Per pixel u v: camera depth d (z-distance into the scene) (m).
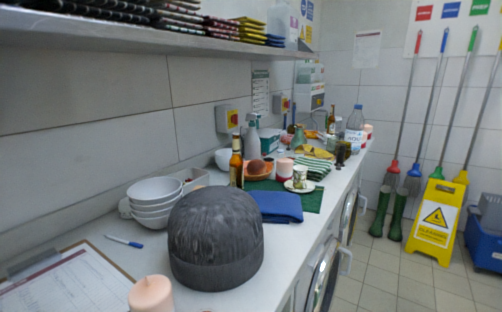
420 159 2.144
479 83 1.806
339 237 1.382
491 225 1.743
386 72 2.087
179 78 0.990
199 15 0.731
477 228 1.692
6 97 0.573
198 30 0.801
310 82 1.910
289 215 0.719
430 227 1.809
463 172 1.948
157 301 0.395
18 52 0.578
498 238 1.554
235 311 0.470
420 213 1.847
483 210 1.752
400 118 2.132
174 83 0.974
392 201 2.369
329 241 1.034
